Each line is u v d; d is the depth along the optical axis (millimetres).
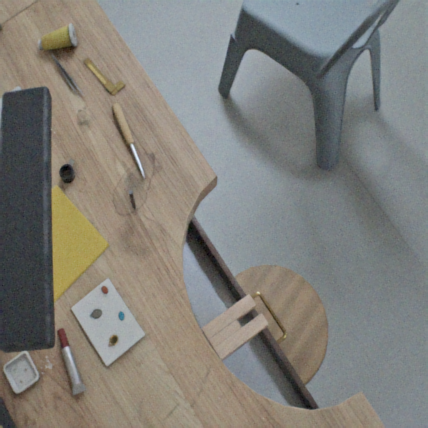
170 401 903
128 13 2291
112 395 905
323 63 1732
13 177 581
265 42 1796
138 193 1021
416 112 2146
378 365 1828
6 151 590
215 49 2230
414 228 1987
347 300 1901
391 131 2116
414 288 1914
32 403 898
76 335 937
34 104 610
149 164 1040
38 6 1164
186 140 1056
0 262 550
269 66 2206
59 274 970
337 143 1985
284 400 1141
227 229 1983
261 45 1816
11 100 611
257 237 1974
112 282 967
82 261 978
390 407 1782
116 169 1037
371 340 1856
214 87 2171
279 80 2184
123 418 893
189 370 920
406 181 2048
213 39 2247
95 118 1072
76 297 958
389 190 2035
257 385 1152
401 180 2049
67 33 1092
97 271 973
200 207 2009
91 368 919
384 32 2272
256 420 893
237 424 891
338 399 1792
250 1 1770
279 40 1753
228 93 2120
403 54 2237
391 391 1799
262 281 1404
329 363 1831
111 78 1101
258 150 2084
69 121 1070
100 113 1075
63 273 971
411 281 1923
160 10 2296
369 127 2120
